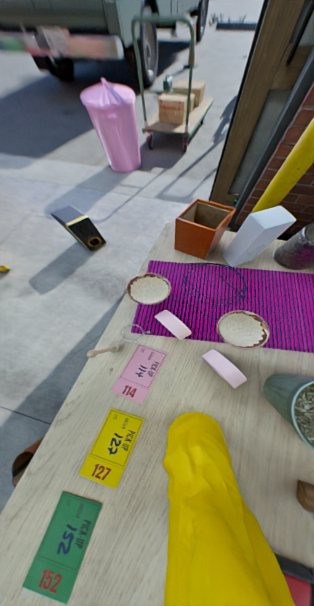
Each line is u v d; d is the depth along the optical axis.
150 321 0.309
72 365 1.110
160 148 2.139
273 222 0.231
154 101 2.696
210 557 0.075
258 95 0.898
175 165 1.984
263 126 1.035
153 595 0.185
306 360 0.279
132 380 0.272
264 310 0.313
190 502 0.130
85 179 1.915
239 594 0.059
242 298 0.319
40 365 1.115
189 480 0.154
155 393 0.265
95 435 0.245
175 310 0.317
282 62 0.781
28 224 1.646
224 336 0.254
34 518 0.212
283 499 0.214
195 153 2.076
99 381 0.273
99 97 1.351
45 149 2.191
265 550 0.145
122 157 1.787
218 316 0.310
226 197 1.557
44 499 0.219
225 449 0.199
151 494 0.218
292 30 0.700
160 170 1.952
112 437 0.243
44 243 1.543
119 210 1.697
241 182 1.412
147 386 0.268
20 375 1.093
